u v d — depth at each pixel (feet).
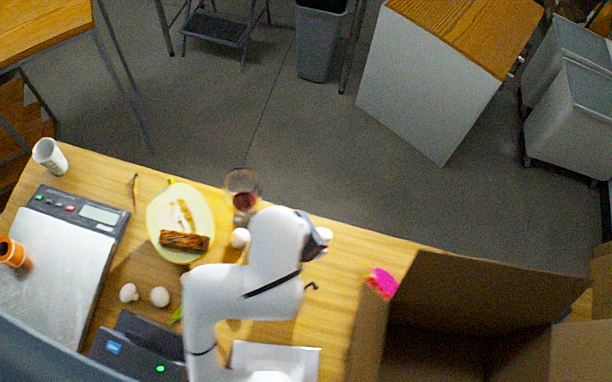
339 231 3.361
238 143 7.149
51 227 3.011
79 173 3.467
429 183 6.997
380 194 6.856
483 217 6.761
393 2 5.323
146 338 2.464
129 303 3.000
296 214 2.806
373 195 6.842
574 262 6.440
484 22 5.312
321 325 3.021
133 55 7.996
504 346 2.697
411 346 2.955
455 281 2.013
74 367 1.249
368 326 1.896
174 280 3.109
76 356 1.273
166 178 3.158
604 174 6.490
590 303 3.131
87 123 7.211
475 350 2.941
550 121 5.991
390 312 2.565
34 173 3.441
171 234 2.885
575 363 1.919
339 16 5.988
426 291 2.108
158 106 7.431
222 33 7.345
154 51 8.055
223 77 7.789
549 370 2.035
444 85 5.695
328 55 6.972
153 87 7.627
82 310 2.745
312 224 2.926
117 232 3.109
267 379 1.983
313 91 7.731
